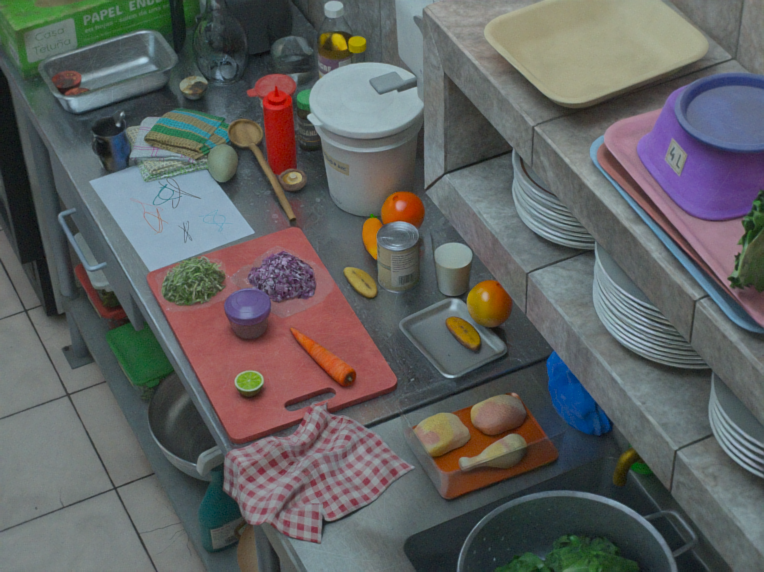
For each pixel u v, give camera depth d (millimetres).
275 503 2703
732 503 2015
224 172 3291
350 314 3028
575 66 2231
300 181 3290
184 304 3056
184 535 3848
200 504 3493
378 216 3238
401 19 2693
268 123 3257
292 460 2778
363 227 3172
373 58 3446
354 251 3168
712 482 2040
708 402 2134
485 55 2259
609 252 2068
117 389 3904
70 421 4110
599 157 2066
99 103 3483
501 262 2384
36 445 4057
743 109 1970
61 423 4106
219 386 2909
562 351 2292
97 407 4140
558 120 2155
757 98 1985
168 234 3217
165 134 3376
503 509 2710
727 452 2029
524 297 2350
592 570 2587
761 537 1978
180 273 3062
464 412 2858
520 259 2335
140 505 3915
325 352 2921
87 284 4028
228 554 3552
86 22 3577
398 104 3129
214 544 3531
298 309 3041
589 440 2816
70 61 3547
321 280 3094
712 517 2046
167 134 3376
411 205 3146
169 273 3101
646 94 2189
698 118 1961
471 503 2726
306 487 2747
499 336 2997
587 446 2807
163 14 3656
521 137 2191
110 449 4041
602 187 2058
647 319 2125
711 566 2623
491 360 2939
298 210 3257
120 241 3207
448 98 2385
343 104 3132
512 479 2760
